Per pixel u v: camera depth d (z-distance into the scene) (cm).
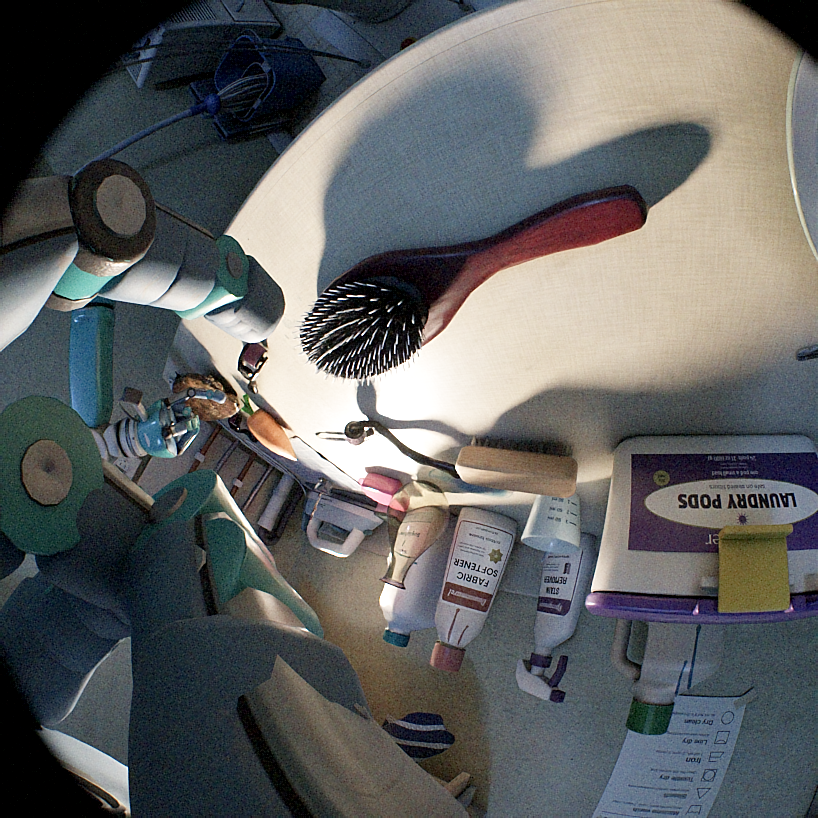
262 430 36.9
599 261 10.7
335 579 70.5
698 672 19.2
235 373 30.9
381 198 10.7
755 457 13.4
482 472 24.1
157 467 45.0
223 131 35.8
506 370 18.6
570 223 8.8
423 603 42.0
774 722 15.1
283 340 22.3
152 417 23.9
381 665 51.4
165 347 45.8
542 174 8.3
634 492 16.6
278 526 73.2
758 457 13.2
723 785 12.7
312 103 48.2
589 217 8.3
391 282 13.2
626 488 17.3
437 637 51.7
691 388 14.3
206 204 44.9
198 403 33.5
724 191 5.7
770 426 13.3
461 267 11.8
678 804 14.3
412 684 46.8
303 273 15.5
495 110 6.4
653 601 12.1
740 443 14.5
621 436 20.2
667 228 8.2
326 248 13.7
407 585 42.3
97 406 18.0
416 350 15.0
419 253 11.8
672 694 20.2
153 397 44.5
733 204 5.9
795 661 19.2
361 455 40.1
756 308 8.7
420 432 29.1
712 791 13.0
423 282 12.9
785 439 12.6
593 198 7.7
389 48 25.3
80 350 14.5
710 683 26.3
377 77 5.4
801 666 17.9
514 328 15.6
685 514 14.1
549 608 37.0
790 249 5.6
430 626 42.4
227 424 54.6
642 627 38.0
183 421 27.9
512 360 17.7
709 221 7.0
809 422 11.2
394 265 12.4
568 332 14.6
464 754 34.4
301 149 8.4
